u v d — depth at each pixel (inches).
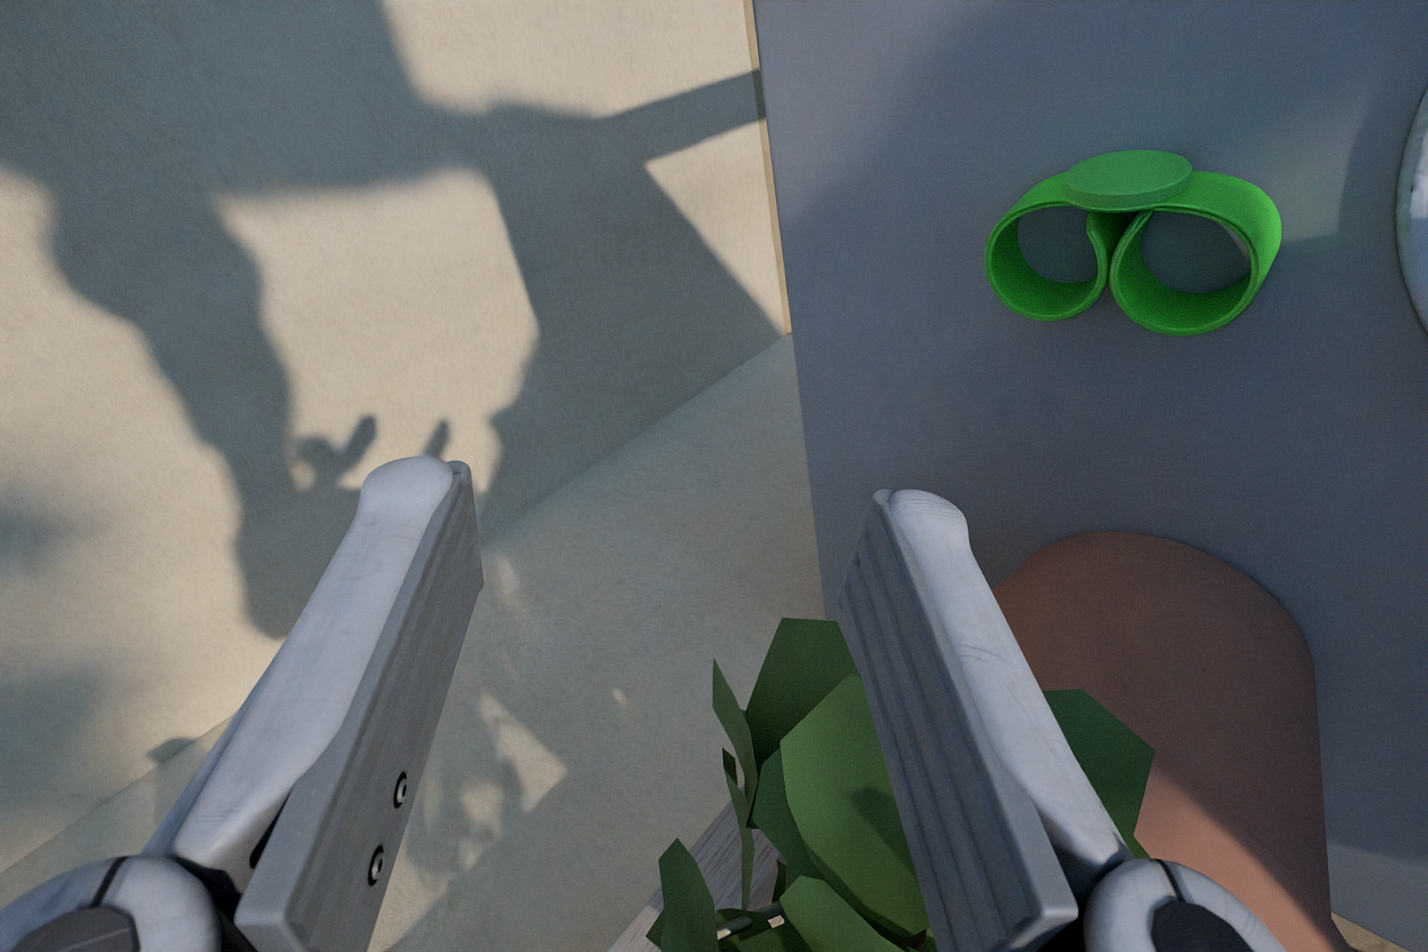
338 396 22.64
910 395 11.81
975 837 2.76
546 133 25.57
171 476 19.79
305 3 19.11
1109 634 8.31
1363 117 6.52
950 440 11.75
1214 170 7.46
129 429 18.78
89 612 19.21
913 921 5.78
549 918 15.78
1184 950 2.21
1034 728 2.86
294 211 20.28
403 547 3.20
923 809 3.16
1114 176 7.42
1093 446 10.08
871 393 12.36
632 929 13.46
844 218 10.84
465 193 23.94
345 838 2.40
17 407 17.03
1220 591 9.05
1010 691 2.98
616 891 16.03
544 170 25.93
